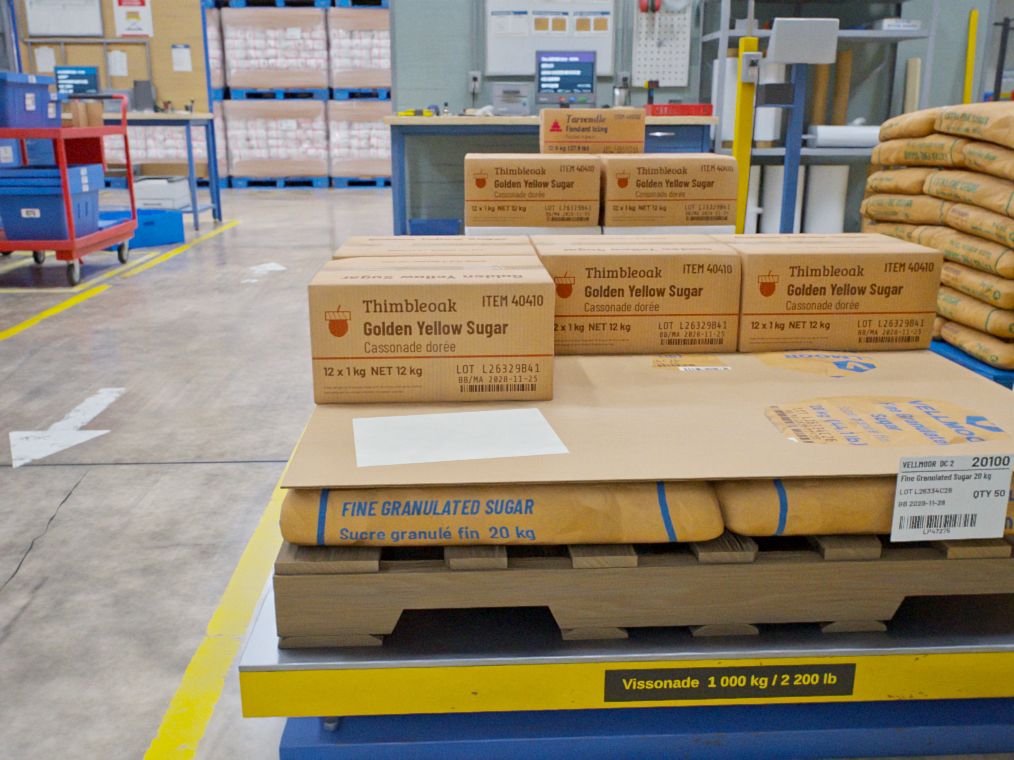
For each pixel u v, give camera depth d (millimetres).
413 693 1224
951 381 1658
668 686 1239
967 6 5592
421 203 5758
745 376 1690
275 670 1206
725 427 1413
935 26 5125
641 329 1839
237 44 11400
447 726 1349
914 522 1236
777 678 1243
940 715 1374
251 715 1222
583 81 5421
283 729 1344
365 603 1228
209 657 1607
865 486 1237
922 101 5231
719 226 2777
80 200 5169
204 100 7924
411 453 1304
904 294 1845
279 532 2089
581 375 1696
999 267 2788
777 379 1671
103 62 7805
